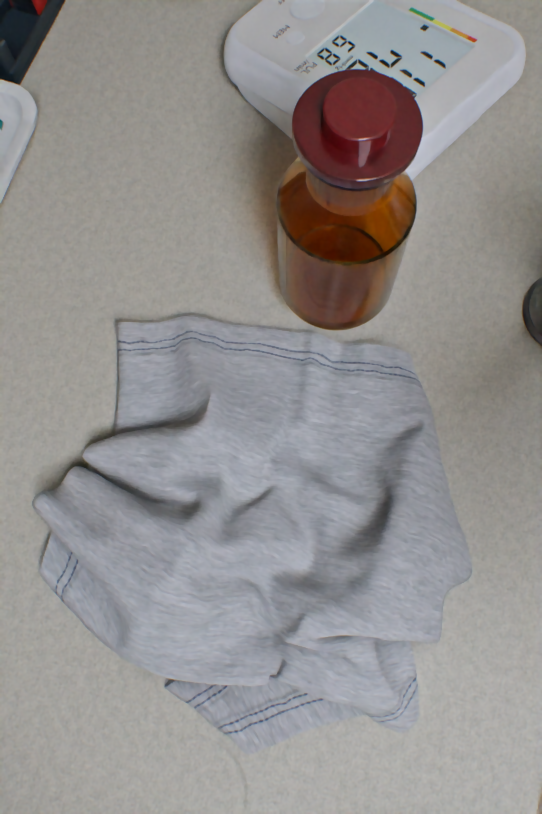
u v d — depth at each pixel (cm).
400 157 30.6
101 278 45.8
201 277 45.8
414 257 46.0
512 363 44.1
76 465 42.6
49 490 40.1
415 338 44.6
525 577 40.7
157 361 43.8
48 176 47.8
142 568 37.0
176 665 38.2
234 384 43.0
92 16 51.2
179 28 50.8
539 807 118.8
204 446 40.1
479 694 39.1
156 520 37.7
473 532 41.4
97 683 39.4
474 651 39.7
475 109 42.6
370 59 44.6
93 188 47.5
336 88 30.4
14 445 43.0
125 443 40.7
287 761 38.3
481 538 41.3
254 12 47.9
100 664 39.7
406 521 38.2
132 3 51.5
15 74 48.5
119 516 38.4
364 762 38.3
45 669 39.7
